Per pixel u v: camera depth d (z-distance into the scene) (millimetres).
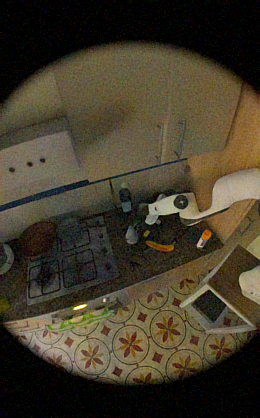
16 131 390
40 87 343
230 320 1390
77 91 386
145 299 1604
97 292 849
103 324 1461
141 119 508
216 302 1316
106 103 436
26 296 836
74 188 1003
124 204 1102
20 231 1093
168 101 490
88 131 479
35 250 982
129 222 1120
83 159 543
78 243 1061
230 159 769
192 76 446
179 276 1366
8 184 379
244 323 1346
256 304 727
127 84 415
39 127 382
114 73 382
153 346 1312
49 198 987
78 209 1147
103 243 1050
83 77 365
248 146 642
